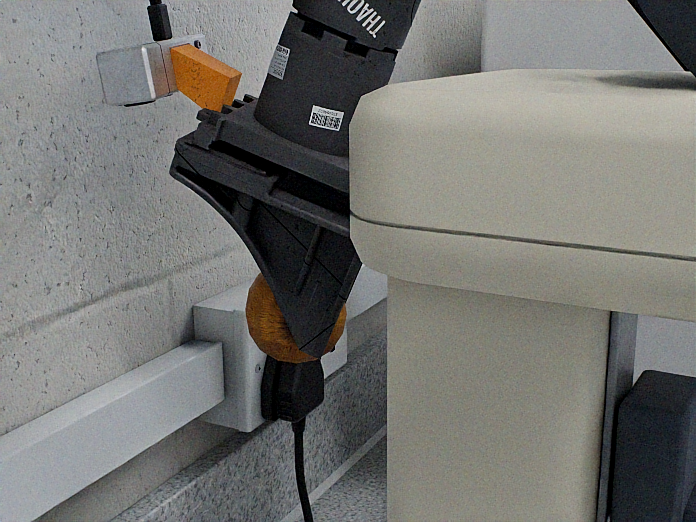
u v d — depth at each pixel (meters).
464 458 0.310
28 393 0.477
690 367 0.819
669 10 0.257
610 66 0.790
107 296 0.525
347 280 0.433
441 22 0.941
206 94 0.443
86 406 0.496
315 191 0.487
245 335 0.585
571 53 0.803
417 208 0.264
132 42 0.520
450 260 0.263
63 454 0.469
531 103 0.246
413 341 0.310
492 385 0.299
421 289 0.304
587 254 0.242
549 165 0.241
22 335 0.469
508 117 0.247
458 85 0.282
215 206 0.427
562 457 0.298
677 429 0.301
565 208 0.242
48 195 0.475
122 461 0.513
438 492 0.319
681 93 0.244
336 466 0.784
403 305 0.310
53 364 0.491
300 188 0.488
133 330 0.549
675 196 0.227
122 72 0.413
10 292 0.458
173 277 0.579
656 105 0.231
